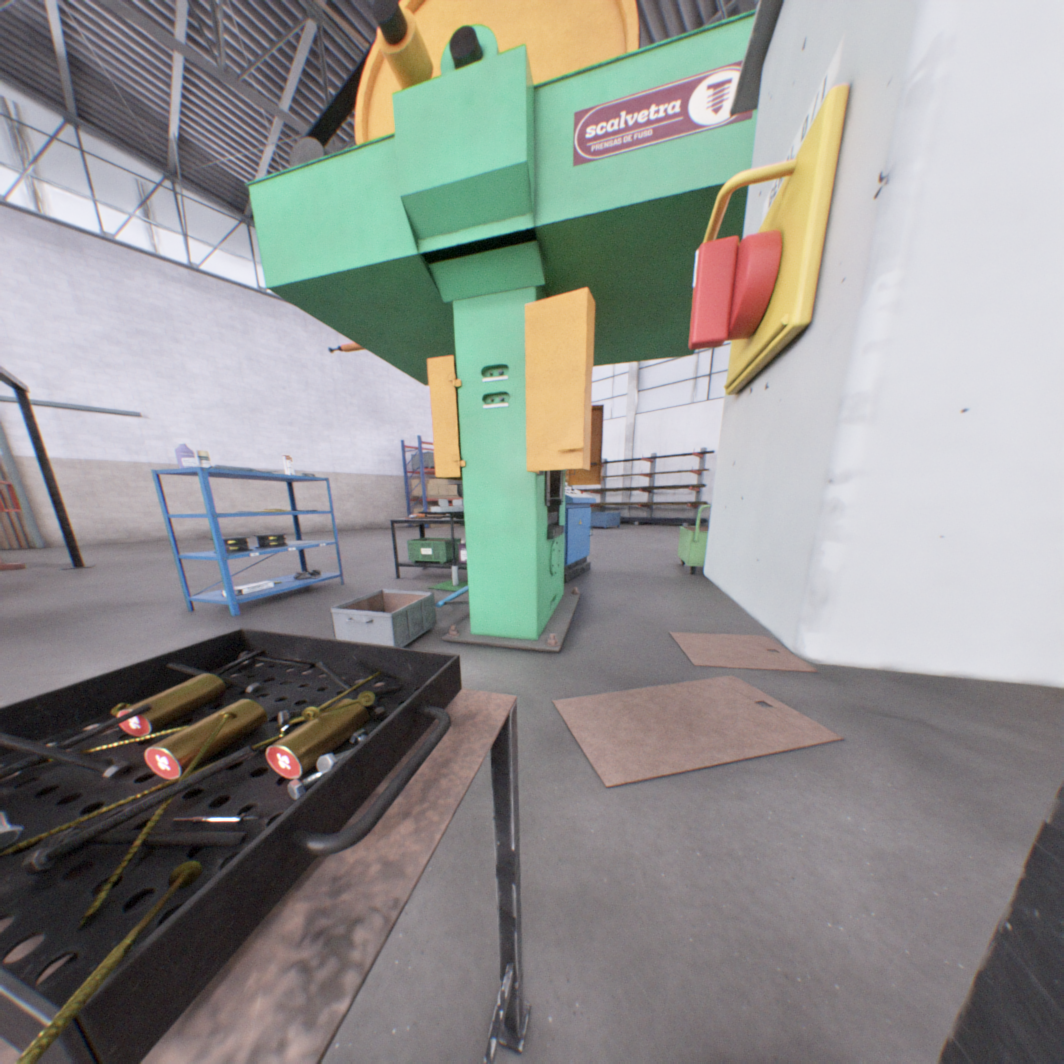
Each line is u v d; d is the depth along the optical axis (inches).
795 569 5.05
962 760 39.10
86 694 12.69
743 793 35.02
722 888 26.45
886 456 4.02
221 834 8.03
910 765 38.45
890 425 3.95
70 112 240.62
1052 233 3.29
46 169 242.62
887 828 31.12
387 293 63.98
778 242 5.49
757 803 33.84
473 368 63.28
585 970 21.90
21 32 204.16
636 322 75.32
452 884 26.94
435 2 50.85
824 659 4.72
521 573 70.37
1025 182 3.27
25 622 90.64
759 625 82.26
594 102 43.98
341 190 54.63
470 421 65.75
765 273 5.62
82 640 77.79
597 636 76.64
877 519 4.19
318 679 15.66
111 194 263.44
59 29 198.92
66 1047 4.24
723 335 6.52
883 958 22.30
